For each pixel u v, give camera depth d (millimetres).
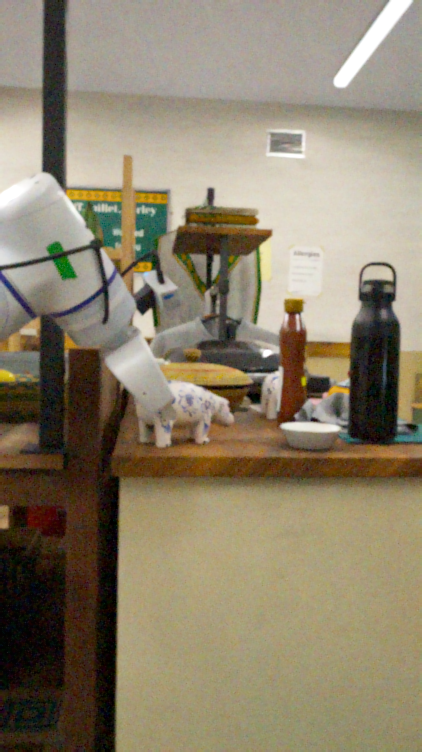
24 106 3897
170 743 855
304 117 4067
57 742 1340
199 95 3956
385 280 949
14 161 3907
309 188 4093
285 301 1100
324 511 860
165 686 850
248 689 862
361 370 949
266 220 4076
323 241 4119
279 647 863
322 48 3289
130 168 2431
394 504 869
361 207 4132
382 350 937
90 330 785
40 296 743
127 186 2434
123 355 794
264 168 4058
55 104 914
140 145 3976
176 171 4005
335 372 4170
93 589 948
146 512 836
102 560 1325
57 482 945
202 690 856
